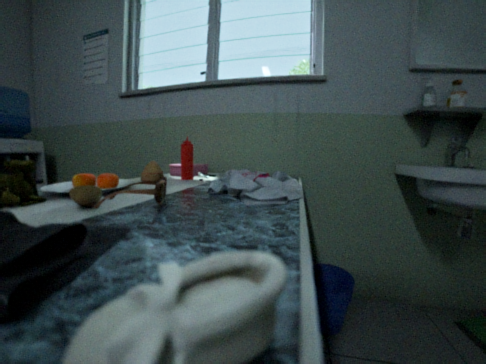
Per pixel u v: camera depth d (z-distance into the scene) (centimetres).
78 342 7.4
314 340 10.5
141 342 6.7
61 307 11.3
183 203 41.5
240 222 31.2
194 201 43.8
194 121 115.1
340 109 96.0
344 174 99.6
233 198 48.4
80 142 140.5
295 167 105.1
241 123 108.7
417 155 89.9
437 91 84.0
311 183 104.1
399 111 89.5
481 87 79.1
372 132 93.8
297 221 32.3
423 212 92.3
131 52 125.5
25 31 137.6
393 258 98.5
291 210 39.0
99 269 16.0
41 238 15.3
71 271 14.8
